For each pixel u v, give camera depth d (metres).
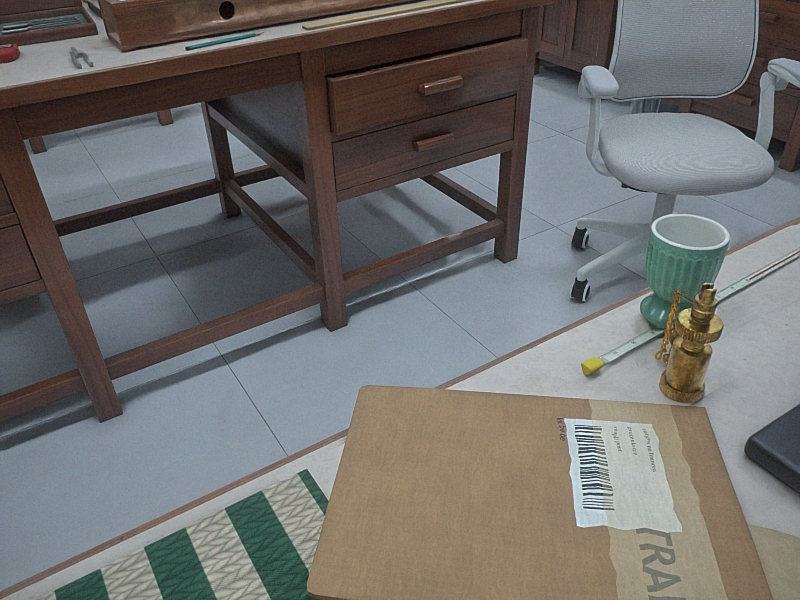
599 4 3.114
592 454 0.377
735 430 0.394
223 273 2.130
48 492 1.445
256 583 0.318
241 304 1.990
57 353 1.827
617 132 1.807
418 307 1.954
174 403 1.657
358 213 2.430
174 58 1.275
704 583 0.310
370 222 2.373
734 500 0.348
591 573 0.318
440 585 0.314
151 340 1.862
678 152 1.675
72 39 1.401
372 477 0.366
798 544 0.329
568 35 3.334
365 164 1.662
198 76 1.346
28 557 1.317
